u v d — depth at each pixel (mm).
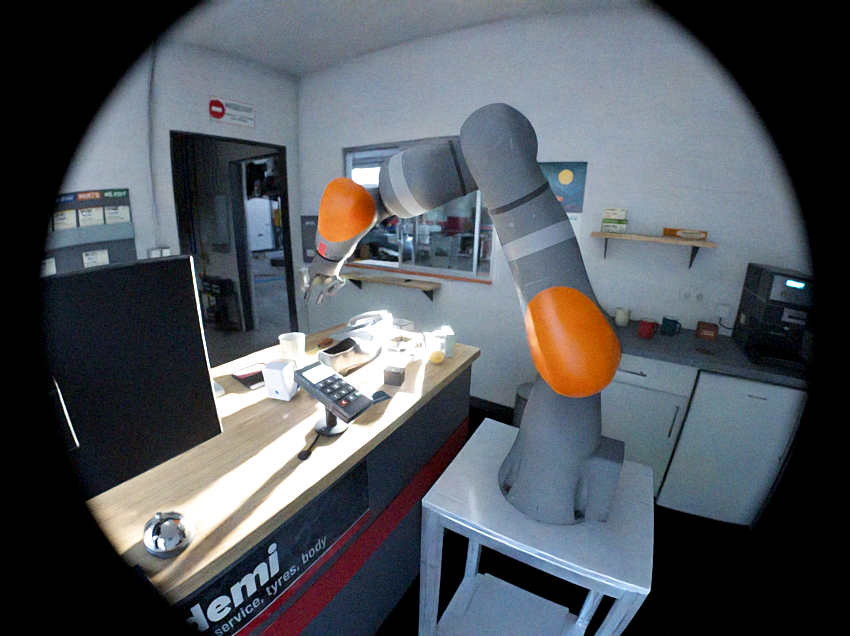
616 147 1784
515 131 533
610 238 1919
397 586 1113
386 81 2402
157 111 1954
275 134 2774
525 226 589
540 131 1969
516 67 1937
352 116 2629
